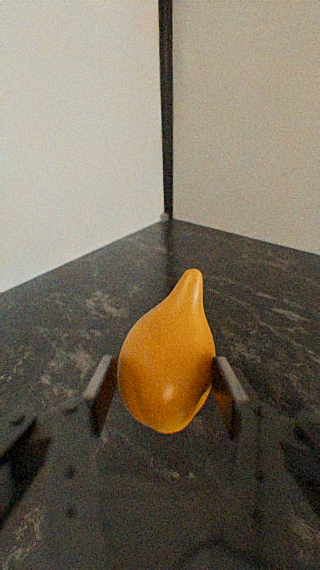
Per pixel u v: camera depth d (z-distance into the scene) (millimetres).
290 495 209
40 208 515
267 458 56
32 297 496
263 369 323
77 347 372
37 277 566
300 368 321
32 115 435
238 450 58
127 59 537
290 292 468
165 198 841
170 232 774
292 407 277
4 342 389
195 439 253
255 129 556
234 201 688
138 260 616
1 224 466
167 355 112
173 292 134
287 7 418
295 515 198
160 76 625
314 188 533
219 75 551
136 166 688
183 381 102
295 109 485
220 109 588
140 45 548
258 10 447
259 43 471
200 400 120
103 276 555
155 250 662
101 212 652
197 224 827
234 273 539
